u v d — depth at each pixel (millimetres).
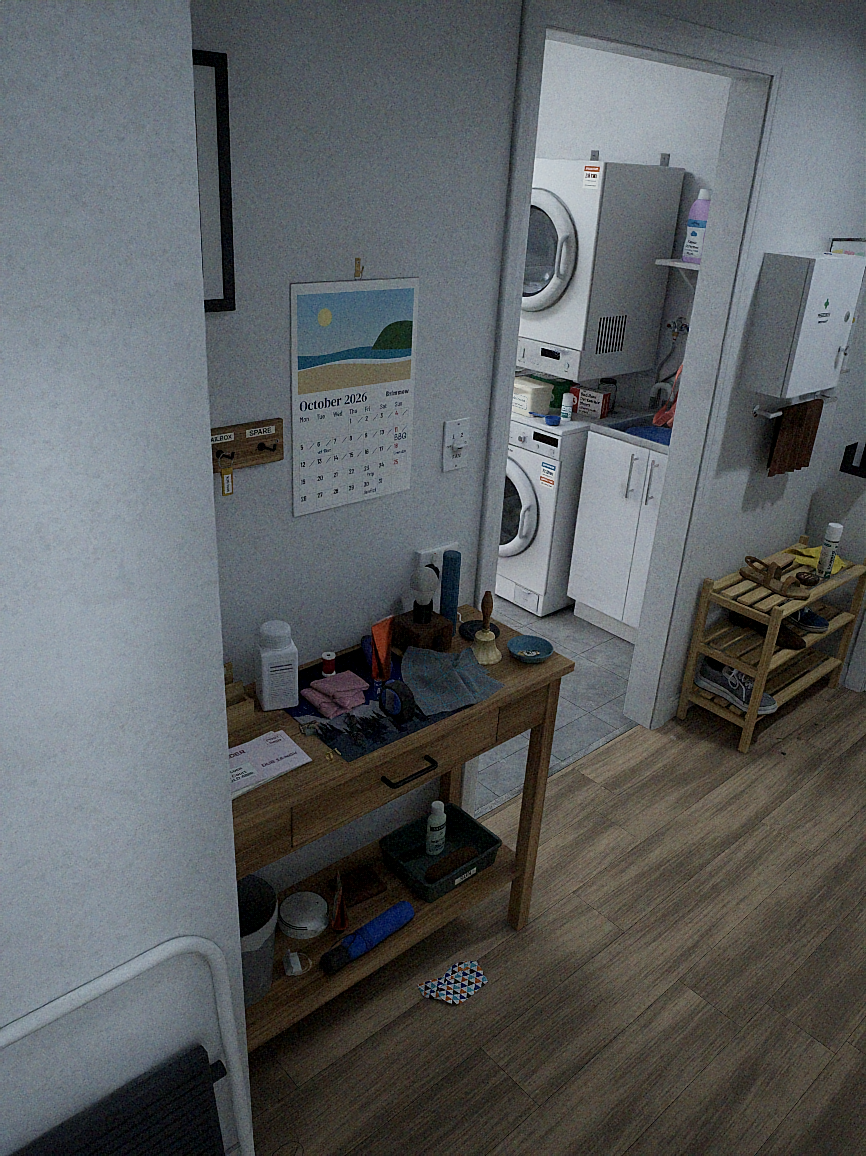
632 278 3444
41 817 944
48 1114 1104
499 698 1812
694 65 2135
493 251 1842
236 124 1382
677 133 3438
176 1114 1191
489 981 2131
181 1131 1205
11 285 739
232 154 1396
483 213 1786
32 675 879
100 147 747
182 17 752
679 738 3102
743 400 2766
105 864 1025
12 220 722
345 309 1640
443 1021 2023
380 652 1775
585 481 3592
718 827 2685
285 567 1771
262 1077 1873
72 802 964
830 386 2790
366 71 1499
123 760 990
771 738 3130
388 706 1716
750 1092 1897
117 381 831
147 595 936
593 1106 1853
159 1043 1196
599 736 3088
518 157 1772
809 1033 2039
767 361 2625
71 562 865
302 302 1574
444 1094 1861
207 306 1438
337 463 1758
